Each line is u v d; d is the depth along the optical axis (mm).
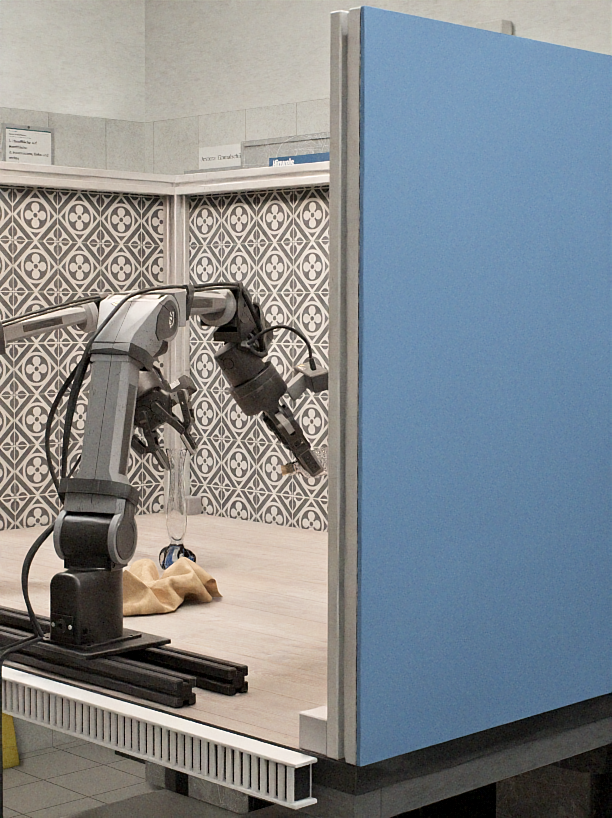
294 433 2203
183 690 1680
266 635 2052
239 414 3172
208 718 1635
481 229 1549
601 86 1680
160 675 1696
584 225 1671
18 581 2452
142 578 2292
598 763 3019
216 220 3197
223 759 1559
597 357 1699
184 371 3268
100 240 3146
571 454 1674
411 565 1499
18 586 2408
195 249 3247
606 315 1708
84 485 1842
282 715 1648
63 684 1793
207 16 4370
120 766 4267
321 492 3013
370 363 1445
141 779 4150
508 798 3241
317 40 4063
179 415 3263
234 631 2077
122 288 3191
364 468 1446
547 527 1650
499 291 1574
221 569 2572
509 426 1596
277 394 2216
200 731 1595
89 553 1829
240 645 1990
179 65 4465
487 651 1589
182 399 2554
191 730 1599
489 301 1563
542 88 1607
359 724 1461
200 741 1585
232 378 2218
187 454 3284
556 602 1668
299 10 4106
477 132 1537
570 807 3128
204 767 1578
